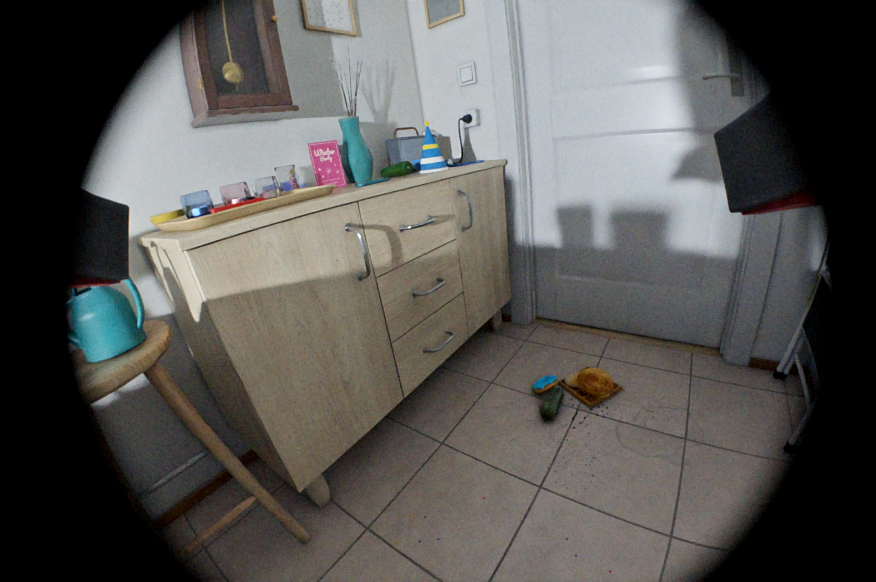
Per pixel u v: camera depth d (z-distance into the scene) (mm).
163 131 756
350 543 789
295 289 704
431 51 1387
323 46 1083
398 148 1250
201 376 922
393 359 984
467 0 1209
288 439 729
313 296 742
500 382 1305
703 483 783
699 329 1283
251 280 625
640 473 856
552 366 1351
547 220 1485
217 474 976
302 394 748
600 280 1460
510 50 1209
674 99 1035
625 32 1031
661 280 1309
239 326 616
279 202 703
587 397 1145
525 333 1611
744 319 1096
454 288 1199
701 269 1207
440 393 1292
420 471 976
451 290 1185
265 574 716
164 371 576
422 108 1532
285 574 717
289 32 976
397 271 950
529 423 1093
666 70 1016
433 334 1131
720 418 963
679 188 1142
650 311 1377
